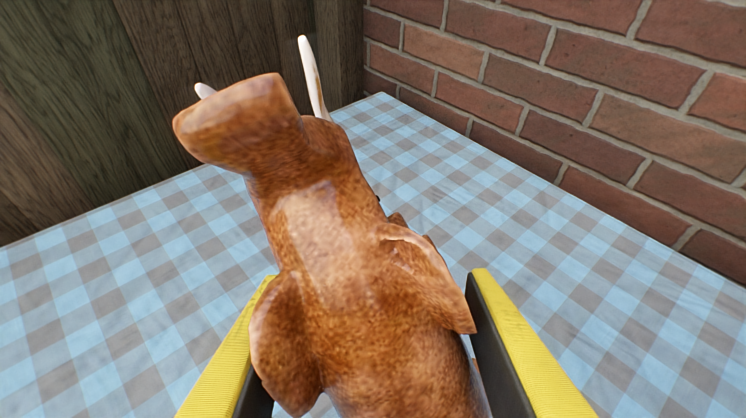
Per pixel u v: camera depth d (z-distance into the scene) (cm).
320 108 8.1
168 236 56.5
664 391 41.8
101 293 49.1
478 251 55.9
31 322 45.9
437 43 77.8
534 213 62.1
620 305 49.7
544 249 56.4
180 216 59.6
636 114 57.7
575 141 66.8
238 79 84.7
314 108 8.1
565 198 65.0
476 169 70.3
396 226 7.0
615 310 49.1
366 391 7.3
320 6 86.2
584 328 47.2
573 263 54.6
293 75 94.7
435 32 76.8
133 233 56.8
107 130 71.0
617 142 61.7
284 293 7.0
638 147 59.8
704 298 50.8
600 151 64.5
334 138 7.0
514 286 51.5
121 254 53.8
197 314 47.3
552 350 45.0
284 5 83.1
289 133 5.4
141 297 48.8
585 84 60.9
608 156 63.9
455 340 8.1
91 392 40.3
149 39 67.9
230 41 78.9
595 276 53.0
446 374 7.6
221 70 80.7
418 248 6.7
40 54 58.5
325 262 7.0
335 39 88.2
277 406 39.7
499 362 7.1
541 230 59.3
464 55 74.6
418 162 71.5
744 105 48.2
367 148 74.4
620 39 54.4
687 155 55.5
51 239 55.5
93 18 60.8
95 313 47.0
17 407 39.1
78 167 70.6
